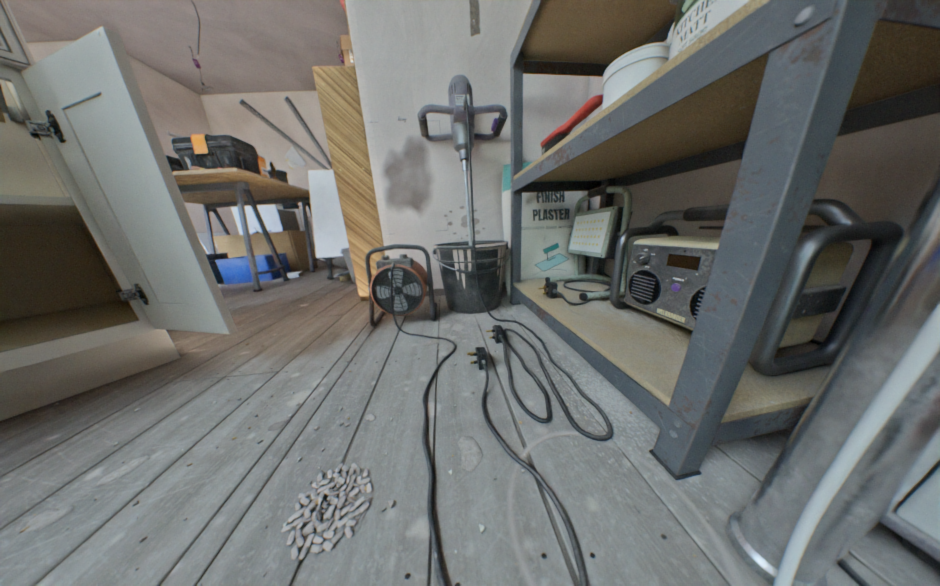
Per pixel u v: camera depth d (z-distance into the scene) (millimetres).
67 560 205
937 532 148
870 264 252
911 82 245
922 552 167
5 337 455
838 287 263
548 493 251
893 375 107
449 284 820
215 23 2073
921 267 106
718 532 208
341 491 266
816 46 132
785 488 163
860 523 135
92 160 398
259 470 298
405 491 267
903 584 161
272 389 467
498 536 221
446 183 937
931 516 150
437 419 374
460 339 648
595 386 423
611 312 531
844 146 323
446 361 542
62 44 2052
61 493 269
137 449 332
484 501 253
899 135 277
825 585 160
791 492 159
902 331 112
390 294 676
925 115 257
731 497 235
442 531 228
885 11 123
